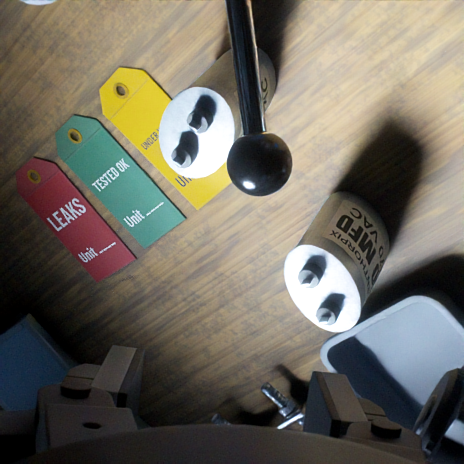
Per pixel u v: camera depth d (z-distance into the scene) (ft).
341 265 2.080
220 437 0.200
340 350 2.525
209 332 2.747
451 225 2.225
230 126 2.000
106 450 0.197
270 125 2.281
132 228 2.641
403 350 2.470
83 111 2.495
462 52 1.990
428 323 2.389
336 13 2.058
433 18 1.976
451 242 2.250
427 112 2.095
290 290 2.176
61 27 2.379
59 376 3.031
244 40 1.425
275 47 2.163
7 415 0.497
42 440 0.401
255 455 0.189
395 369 2.516
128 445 0.198
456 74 2.021
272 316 2.612
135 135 2.459
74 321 2.966
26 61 2.483
